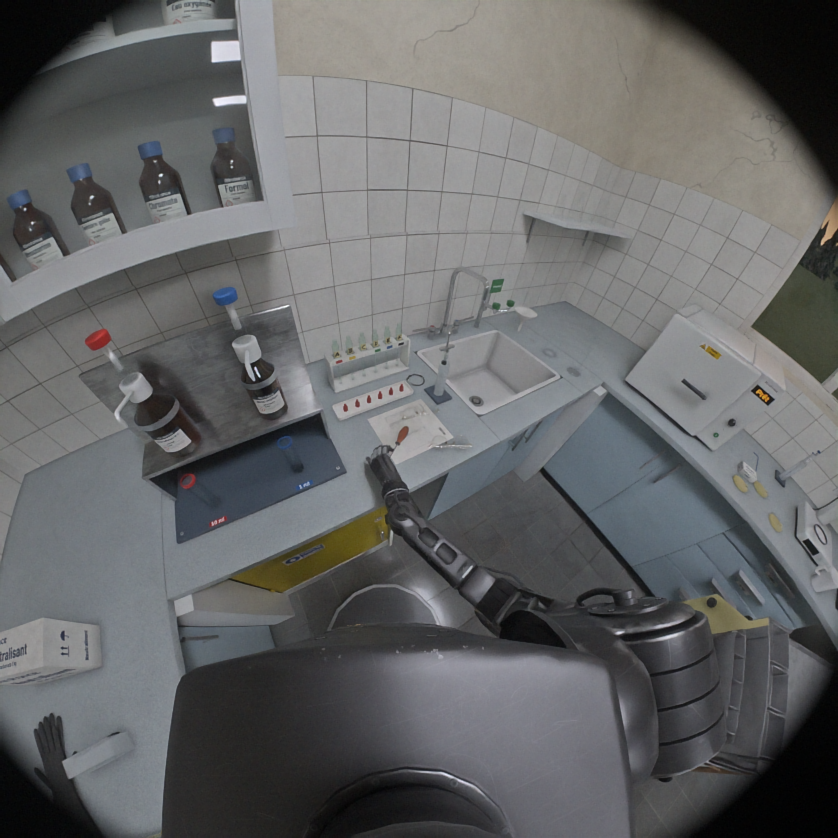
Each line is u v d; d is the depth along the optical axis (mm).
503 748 58
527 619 142
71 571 471
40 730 210
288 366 666
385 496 578
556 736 59
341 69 412
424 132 611
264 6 157
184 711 59
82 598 438
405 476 732
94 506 597
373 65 426
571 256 1349
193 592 518
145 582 497
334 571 1316
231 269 663
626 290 1283
